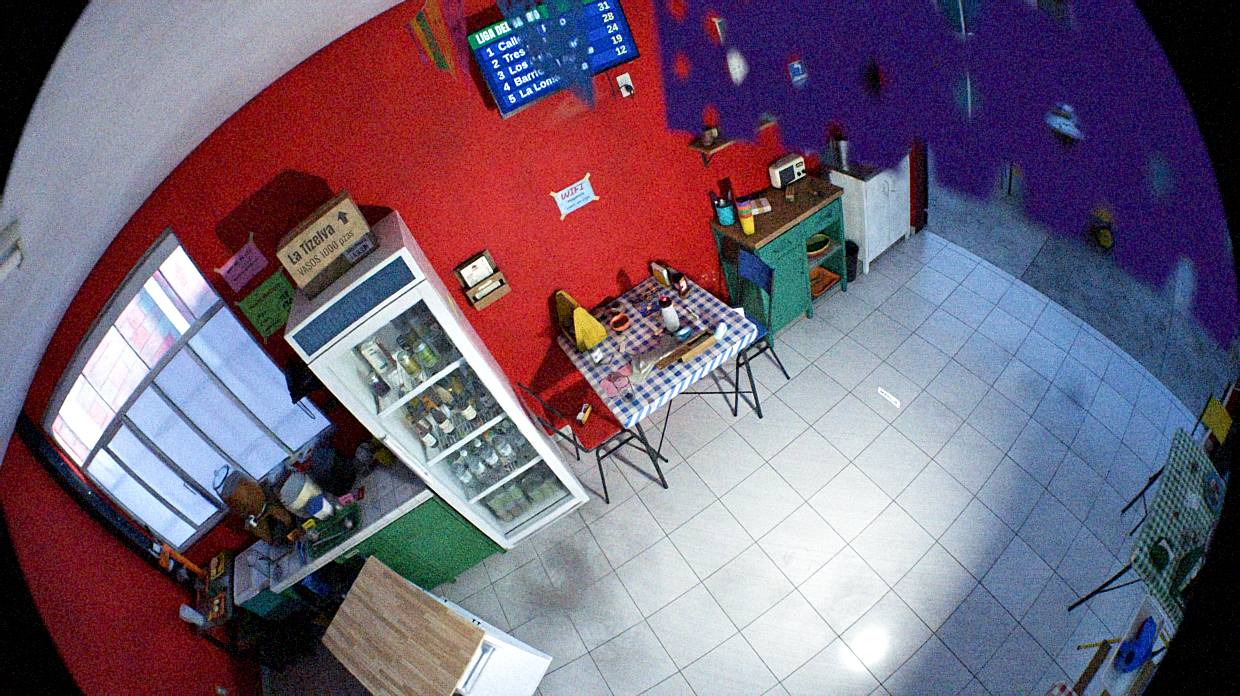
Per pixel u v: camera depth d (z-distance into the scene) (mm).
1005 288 2678
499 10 1725
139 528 1900
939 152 101
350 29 1452
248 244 1709
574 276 2648
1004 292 2661
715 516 2471
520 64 1802
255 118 1456
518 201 2279
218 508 2238
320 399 2265
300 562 2075
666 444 2916
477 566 2713
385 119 1772
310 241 1510
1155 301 1855
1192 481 690
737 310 2708
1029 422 2007
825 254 2971
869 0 89
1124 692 422
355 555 2195
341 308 1550
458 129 1956
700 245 2940
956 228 3268
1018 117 73
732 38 141
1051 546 1510
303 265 1531
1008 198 3268
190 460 2034
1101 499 1466
